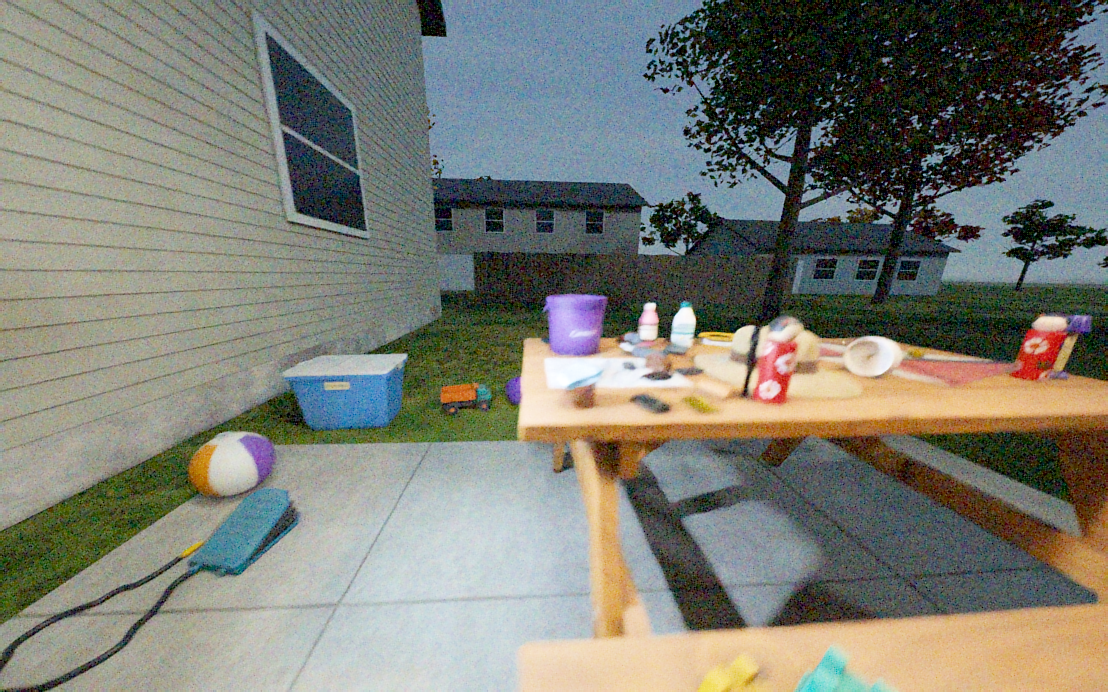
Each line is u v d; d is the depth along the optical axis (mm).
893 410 588
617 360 917
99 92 1439
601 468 587
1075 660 444
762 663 442
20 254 1214
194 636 839
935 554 1116
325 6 3074
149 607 909
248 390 2232
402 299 4986
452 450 1758
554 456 1548
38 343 1260
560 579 1016
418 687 743
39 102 1260
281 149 2490
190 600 932
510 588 985
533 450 1768
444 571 1039
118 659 784
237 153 2142
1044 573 1042
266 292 2389
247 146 2224
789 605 940
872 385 726
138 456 1592
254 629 859
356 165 3578
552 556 1100
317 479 1495
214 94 1985
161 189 1697
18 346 1208
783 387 595
